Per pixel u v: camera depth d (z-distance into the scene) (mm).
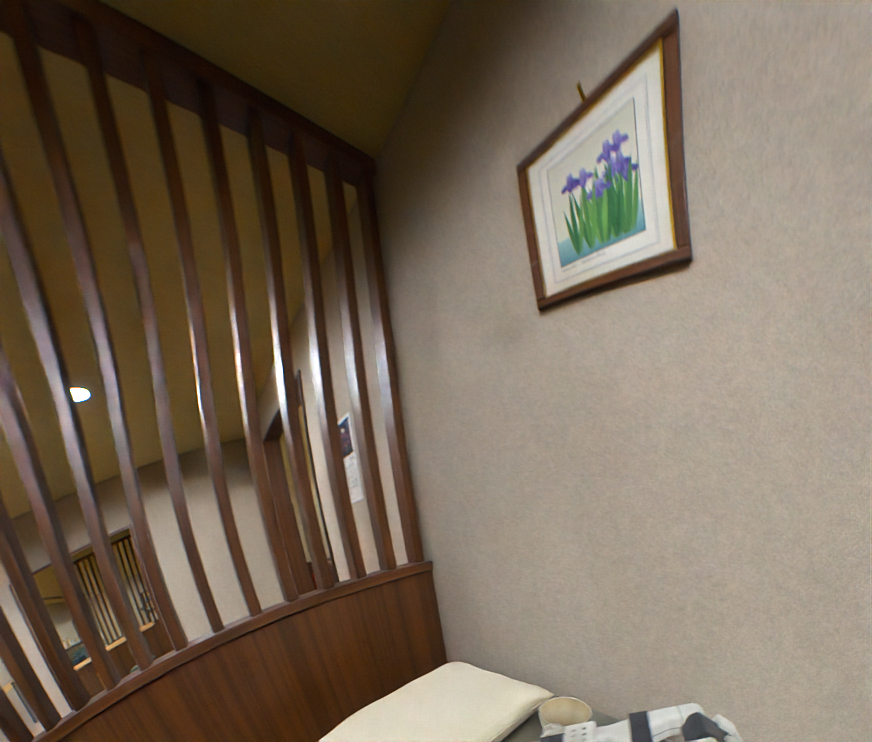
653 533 479
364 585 831
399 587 922
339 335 636
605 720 669
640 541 504
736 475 322
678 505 419
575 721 630
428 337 490
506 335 396
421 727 552
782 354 157
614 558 560
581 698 799
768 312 130
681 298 184
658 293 196
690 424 323
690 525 424
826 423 176
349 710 951
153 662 542
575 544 604
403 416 709
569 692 820
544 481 570
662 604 535
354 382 564
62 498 933
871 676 283
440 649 1123
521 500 634
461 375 522
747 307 141
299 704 827
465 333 436
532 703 642
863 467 170
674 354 259
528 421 508
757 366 192
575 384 398
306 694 833
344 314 425
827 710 366
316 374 497
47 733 326
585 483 514
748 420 256
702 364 243
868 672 286
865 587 246
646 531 486
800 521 285
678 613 520
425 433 698
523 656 880
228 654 643
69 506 1007
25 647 1058
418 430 707
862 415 134
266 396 1252
